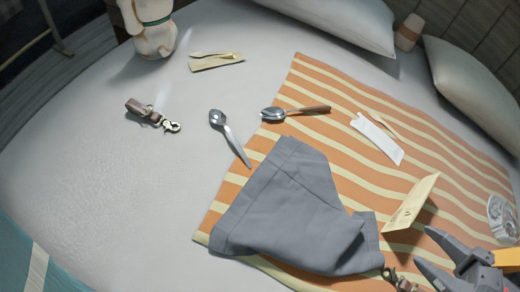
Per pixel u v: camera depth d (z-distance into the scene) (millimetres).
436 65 556
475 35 603
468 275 143
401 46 682
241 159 354
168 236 278
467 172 429
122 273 240
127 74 419
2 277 175
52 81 1059
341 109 453
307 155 359
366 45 550
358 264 278
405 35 647
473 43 631
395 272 287
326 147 393
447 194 382
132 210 287
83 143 324
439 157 435
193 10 596
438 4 619
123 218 278
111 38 1333
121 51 457
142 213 287
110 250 252
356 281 276
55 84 1051
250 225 288
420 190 320
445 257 306
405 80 581
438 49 585
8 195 245
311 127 412
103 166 311
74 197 276
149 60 450
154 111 367
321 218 315
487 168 455
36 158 291
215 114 392
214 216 301
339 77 512
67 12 1210
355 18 521
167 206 300
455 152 457
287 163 348
